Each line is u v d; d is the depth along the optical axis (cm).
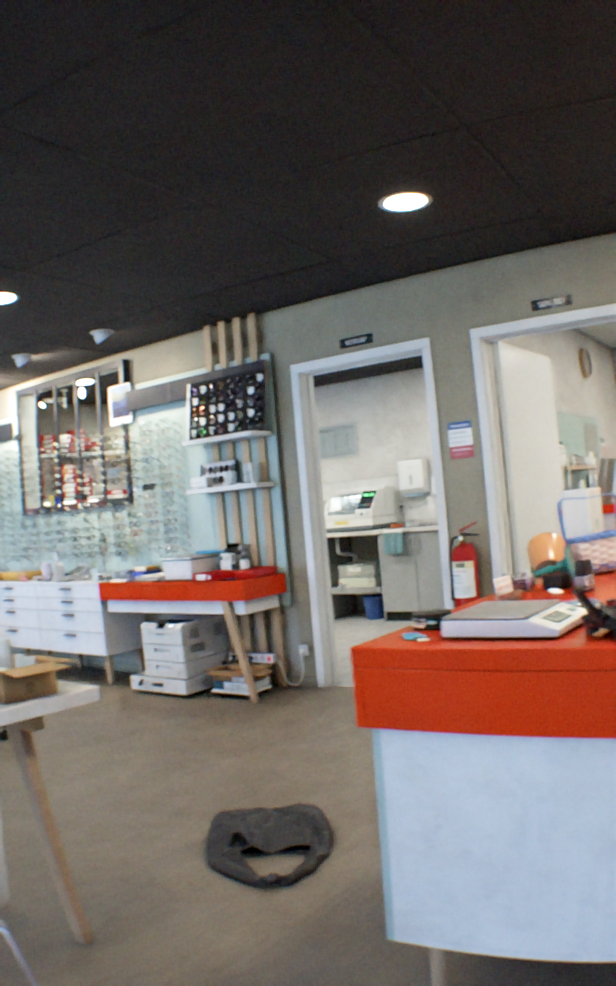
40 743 418.1
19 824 290.6
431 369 475.3
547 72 233.8
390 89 246.3
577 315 424.2
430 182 333.4
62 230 344.9
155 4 181.6
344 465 891.2
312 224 377.7
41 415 835.0
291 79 235.0
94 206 322.6
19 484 699.2
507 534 460.7
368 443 873.7
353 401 883.0
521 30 206.7
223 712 476.0
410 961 178.8
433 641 152.0
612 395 774.2
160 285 454.5
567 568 217.5
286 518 538.4
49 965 175.8
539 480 502.0
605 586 201.7
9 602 643.7
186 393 572.7
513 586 211.0
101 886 234.6
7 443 709.2
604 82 238.3
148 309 504.8
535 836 135.4
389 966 177.3
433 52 221.8
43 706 191.2
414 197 350.1
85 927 194.1
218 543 566.2
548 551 226.1
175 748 402.6
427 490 828.0
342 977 173.7
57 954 183.5
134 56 208.1
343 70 231.5
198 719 462.2
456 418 468.7
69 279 419.9
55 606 607.0
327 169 312.2
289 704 484.8
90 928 202.9
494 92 249.9
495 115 268.4
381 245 419.2
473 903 142.1
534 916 134.8
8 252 361.5
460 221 387.4
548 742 134.4
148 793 331.9
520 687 135.4
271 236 389.9
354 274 471.4
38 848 265.9
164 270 426.8
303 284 484.0
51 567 630.6
